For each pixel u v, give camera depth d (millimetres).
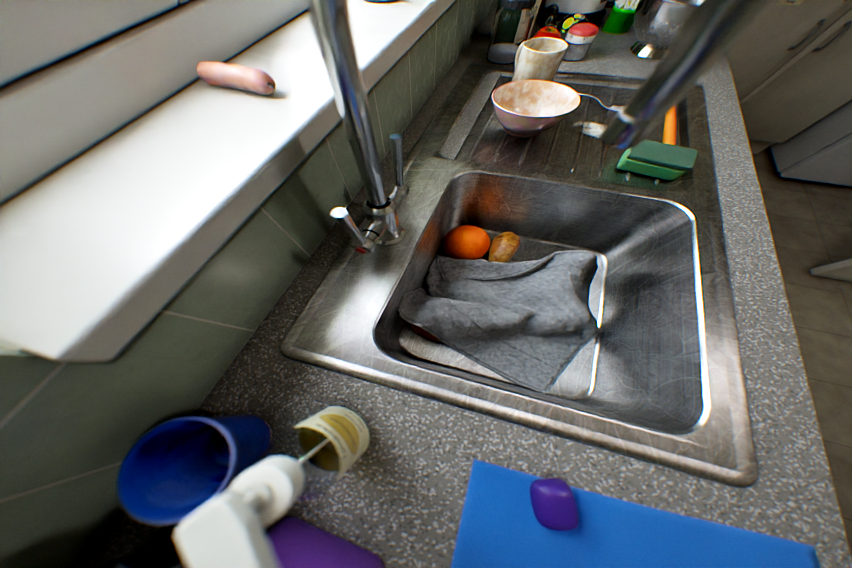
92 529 222
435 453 257
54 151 217
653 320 375
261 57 310
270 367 301
